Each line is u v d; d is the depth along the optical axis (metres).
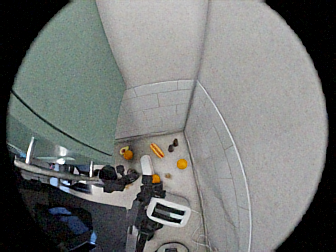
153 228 0.325
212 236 0.243
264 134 0.102
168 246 0.276
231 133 0.208
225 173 0.235
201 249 0.256
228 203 0.196
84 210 0.902
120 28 0.125
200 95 0.347
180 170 0.634
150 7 0.085
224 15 0.064
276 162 0.072
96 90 0.140
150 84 0.339
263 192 0.085
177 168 0.643
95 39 0.094
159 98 0.419
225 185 0.229
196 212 0.452
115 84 0.229
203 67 0.266
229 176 0.212
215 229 0.236
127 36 0.155
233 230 0.123
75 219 0.495
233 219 0.146
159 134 0.760
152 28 0.149
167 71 0.302
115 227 0.859
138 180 0.606
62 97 0.060
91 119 0.126
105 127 0.170
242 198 0.139
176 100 0.450
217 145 0.281
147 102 0.429
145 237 0.247
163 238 0.353
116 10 0.068
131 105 0.424
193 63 0.278
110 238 0.682
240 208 0.135
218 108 0.252
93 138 0.127
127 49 0.194
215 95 0.251
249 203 0.112
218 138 0.270
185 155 0.690
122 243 0.650
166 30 0.160
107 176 0.542
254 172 0.124
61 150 0.069
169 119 0.600
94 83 0.131
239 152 0.179
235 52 0.111
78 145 0.090
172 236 0.361
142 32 0.155
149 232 0.288
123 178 0.423
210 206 0.335
